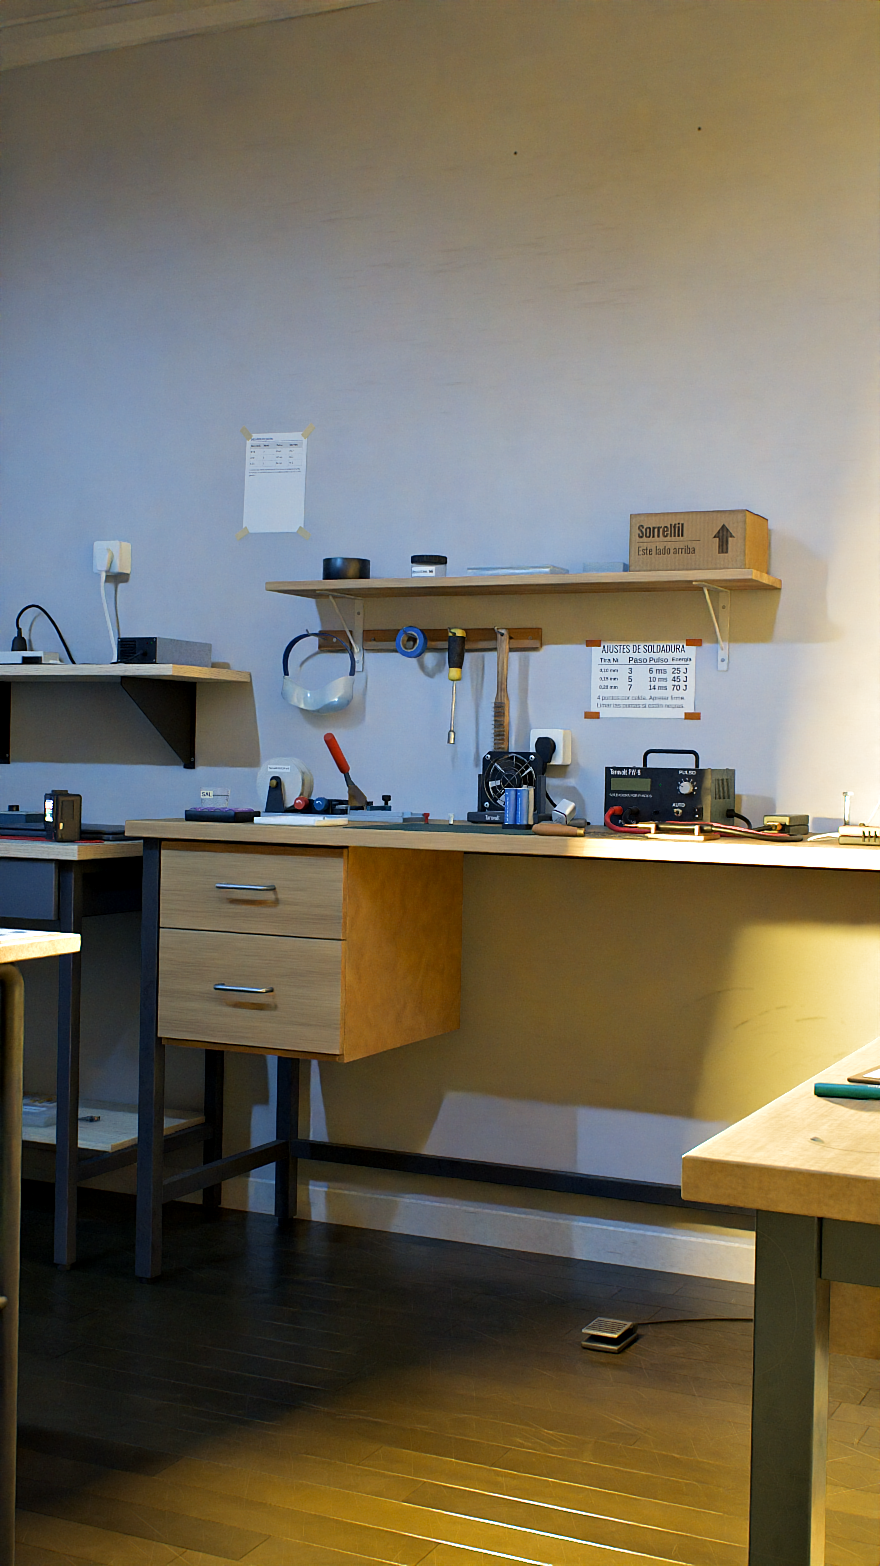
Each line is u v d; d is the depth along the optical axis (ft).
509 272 12.030
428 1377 9.494
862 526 11.045
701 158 11.471
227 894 10.784
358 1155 12.293
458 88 12.186
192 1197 13.066
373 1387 9.327
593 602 11.783
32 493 13.688
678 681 11.533
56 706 13.597
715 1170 3.298
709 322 11.450
